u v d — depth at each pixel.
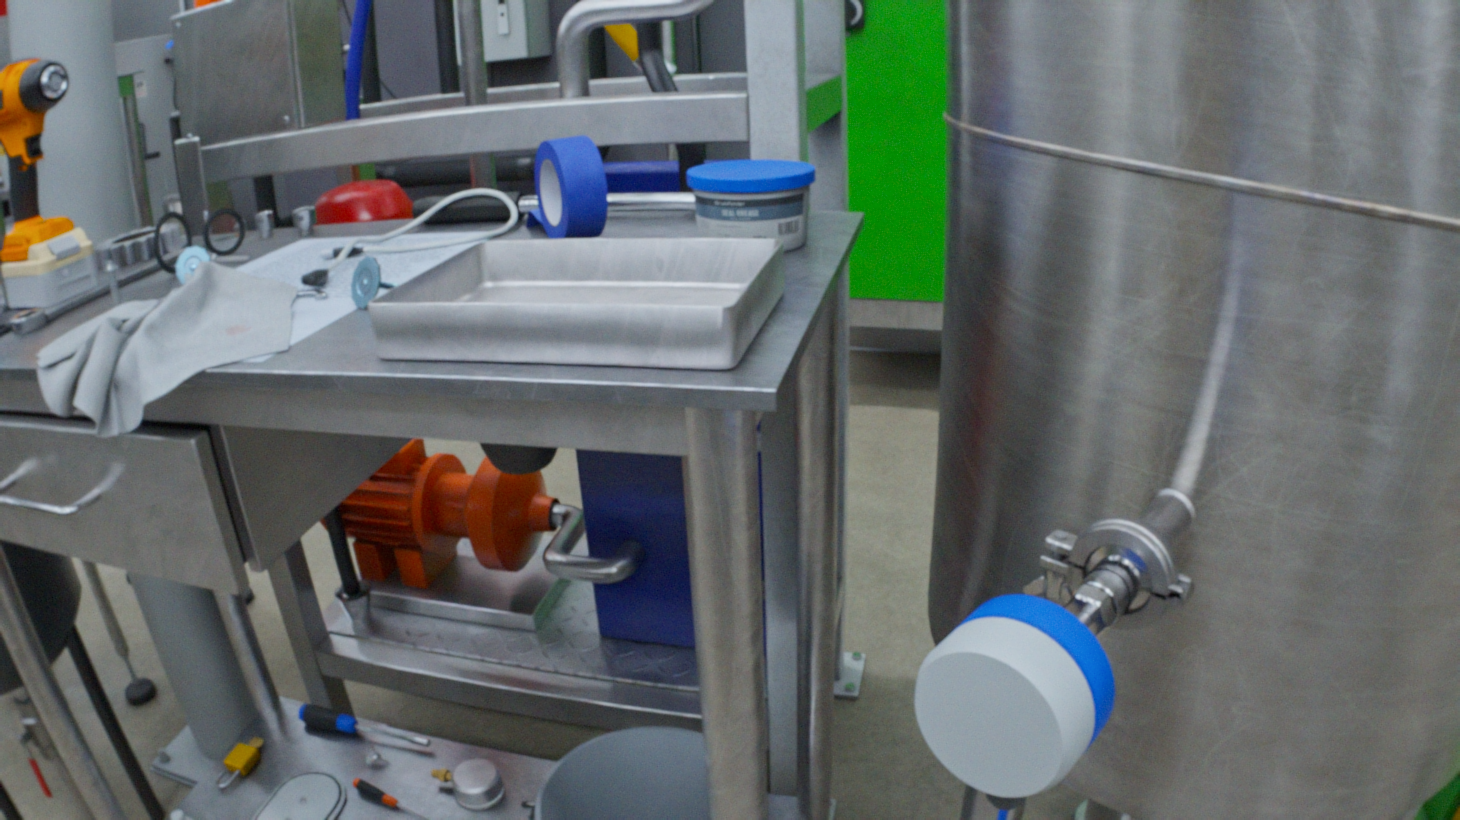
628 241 0.627
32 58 0.722
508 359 0.515
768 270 0.557
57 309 0.734
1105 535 0.471
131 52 3.079
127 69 3.079
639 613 1.365
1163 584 0.454
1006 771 0.381
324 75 1.054
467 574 1.519
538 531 1.418
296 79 1.006
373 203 1.271
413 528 1.427
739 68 2.925
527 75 3.083
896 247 2.490
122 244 0.919
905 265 2.505
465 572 1.525
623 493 1.284
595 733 1.542
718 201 0.697
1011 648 0.367
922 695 0.402
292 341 0.584
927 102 2.307
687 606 1.339
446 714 1.586
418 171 3.167
